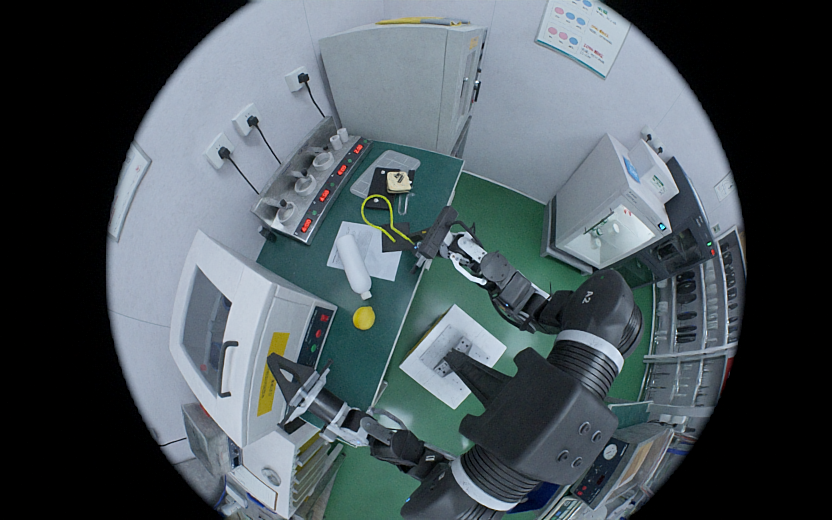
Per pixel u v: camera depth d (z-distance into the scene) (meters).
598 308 0.166
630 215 0.827
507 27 0.417
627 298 0.145
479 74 0.798
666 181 0.437
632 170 0.559
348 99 0.632
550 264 1.467
